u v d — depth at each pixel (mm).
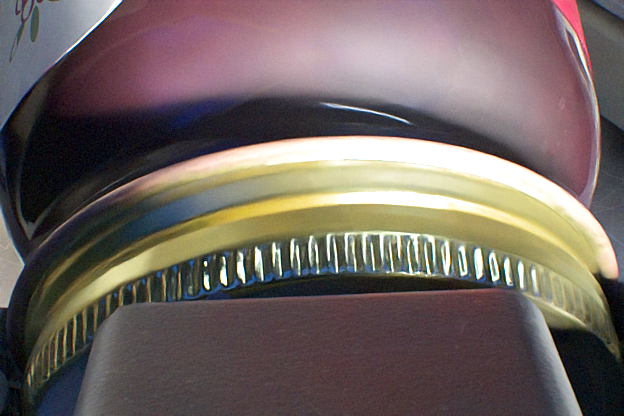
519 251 173
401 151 172
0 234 585
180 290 166
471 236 170
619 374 187
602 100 586
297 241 166
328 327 109
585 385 188
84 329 173
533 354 104
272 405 98
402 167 173
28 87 193
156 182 173
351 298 114
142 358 105
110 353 106
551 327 176
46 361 178
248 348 106
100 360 106
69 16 191
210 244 168
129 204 176
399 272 165
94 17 188
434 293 114
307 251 165
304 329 108
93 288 174
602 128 600
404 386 99
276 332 108
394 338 106
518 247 174
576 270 182
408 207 170
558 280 175
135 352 106
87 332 172
